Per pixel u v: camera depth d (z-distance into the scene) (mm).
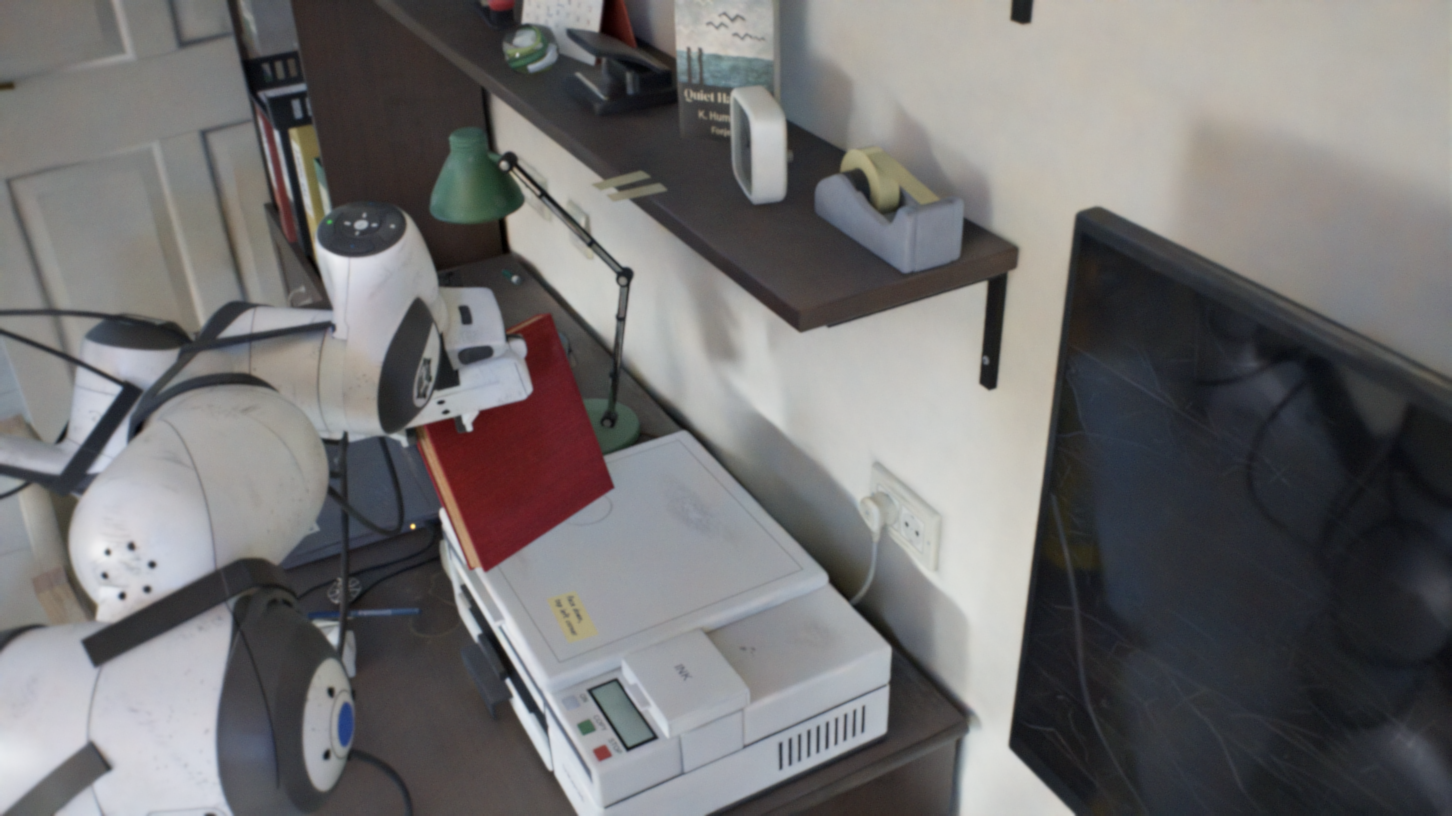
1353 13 764
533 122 1461
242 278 3089
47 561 1396
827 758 1326
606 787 1180
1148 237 686
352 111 2197
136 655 637
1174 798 786
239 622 652
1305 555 638
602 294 2089
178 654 637
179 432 710
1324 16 783
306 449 774
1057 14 989
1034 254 1096
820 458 1563
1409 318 790
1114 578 779
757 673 1265
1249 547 671
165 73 2773
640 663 1250
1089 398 752
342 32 2128
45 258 2790
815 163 1285
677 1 1279
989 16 1060
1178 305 667
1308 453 618
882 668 1300
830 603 1350
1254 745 709
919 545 1392
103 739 618
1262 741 702
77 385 1209
